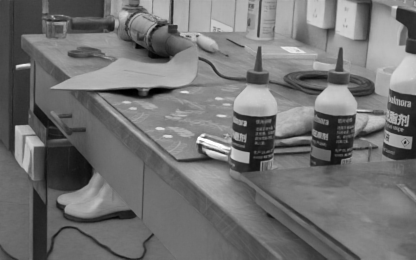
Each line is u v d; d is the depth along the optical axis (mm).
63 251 3360
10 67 4108
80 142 1967
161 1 3517
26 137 2299
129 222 3675
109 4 4012
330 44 2387
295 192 1160
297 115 1529
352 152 1375
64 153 3934
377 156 1499
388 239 1017
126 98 1756
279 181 1202
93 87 1823
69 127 2047
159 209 1529
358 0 2232
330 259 1054
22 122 4191
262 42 2442
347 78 1344
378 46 2183
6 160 4333
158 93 1809
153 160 1471
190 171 1371
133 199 1653
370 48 2215
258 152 1320
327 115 1342
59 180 3970
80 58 2112
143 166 1595
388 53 2146
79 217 3640
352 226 1051
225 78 1974
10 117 4166
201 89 1863
